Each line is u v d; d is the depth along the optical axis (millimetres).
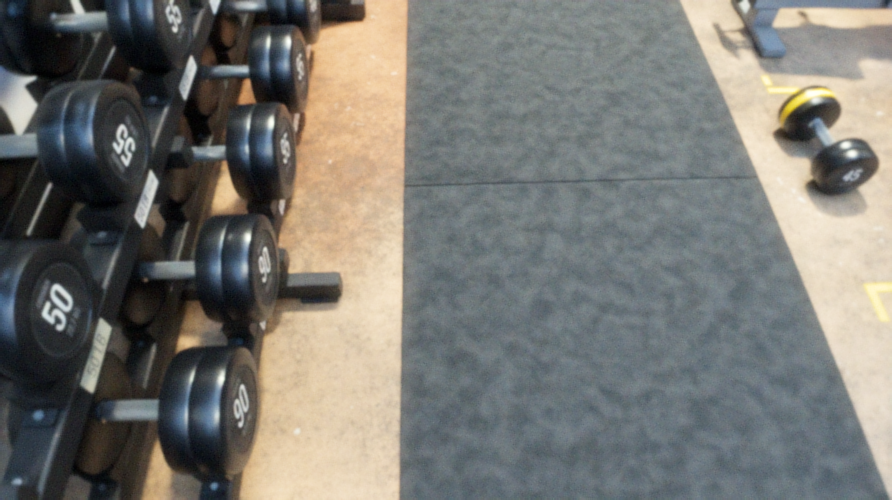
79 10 1686
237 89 1906
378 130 1792
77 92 771
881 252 1527
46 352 654
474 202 1623
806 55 1992
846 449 1232
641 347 1375
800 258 1518
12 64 966
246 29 1758
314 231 1579
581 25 2075
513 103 1847
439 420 1281
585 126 1787
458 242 1548
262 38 1340
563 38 2033
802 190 1649
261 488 1207
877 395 1305
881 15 2132
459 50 1998
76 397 737
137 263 1082
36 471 673
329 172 1698
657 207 1609
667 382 1325
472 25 2078
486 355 1367
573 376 1336
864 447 1233
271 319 1431
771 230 1563
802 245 1542
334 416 1294
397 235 1570
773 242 1540
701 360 1354
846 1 1951
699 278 1480
